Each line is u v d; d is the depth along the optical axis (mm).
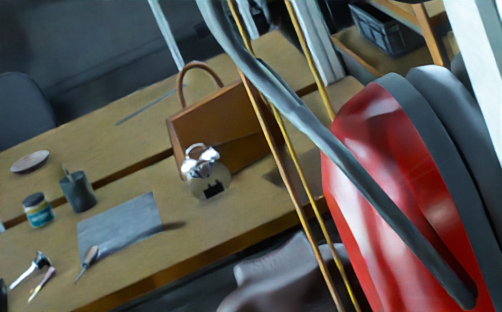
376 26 3817
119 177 3867
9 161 4437
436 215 346
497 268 351
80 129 4455
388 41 3771
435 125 351
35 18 8190
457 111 353
